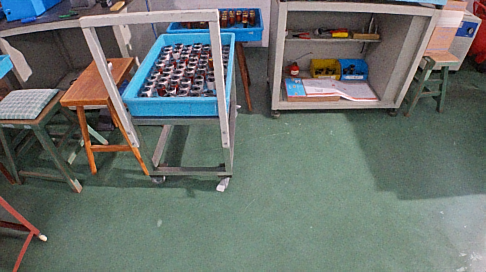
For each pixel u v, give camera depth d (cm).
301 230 116.7
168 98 94.0
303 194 130.8
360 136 160.9
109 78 84.0
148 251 109.9
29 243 109.6
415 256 104.8
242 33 142.4
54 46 191.7
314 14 171.3
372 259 105.4
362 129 165.6
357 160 146.6
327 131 164.8
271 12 164.9
